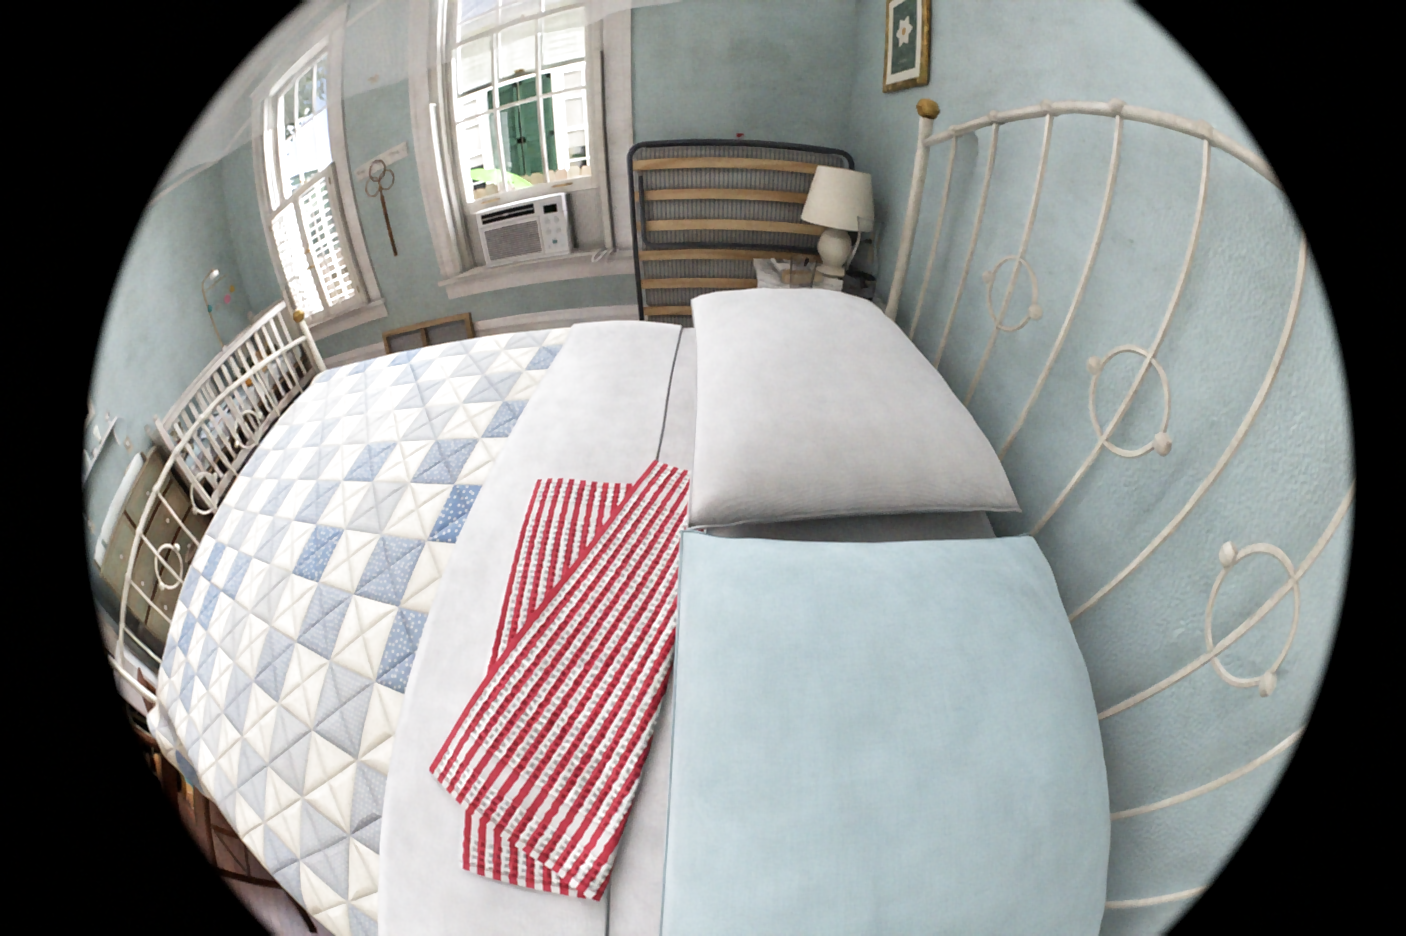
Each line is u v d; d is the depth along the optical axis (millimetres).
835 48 866
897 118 772
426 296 1674
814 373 506
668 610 418
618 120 1143
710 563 363
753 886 155
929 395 493
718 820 195
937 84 521
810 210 1009
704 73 1003
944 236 728
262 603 337
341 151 842
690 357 801
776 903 143
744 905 145
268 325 1406
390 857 169
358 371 845
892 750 207
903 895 130
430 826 214
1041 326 480
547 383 722
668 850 208
